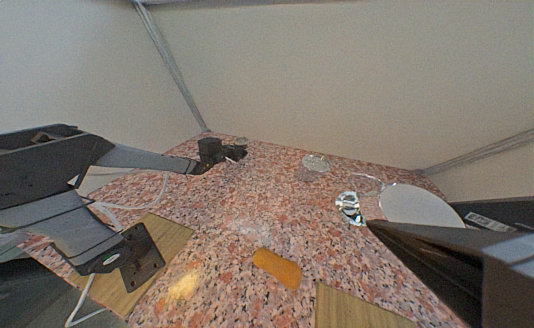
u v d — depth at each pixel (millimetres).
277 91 495
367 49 328
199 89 603
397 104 409
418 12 262
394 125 467
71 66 329
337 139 601
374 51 327
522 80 294
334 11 294
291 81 449
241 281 287
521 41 255
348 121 509
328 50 352
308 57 378
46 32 286
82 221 170
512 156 388
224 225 383
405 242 88
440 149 490
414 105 398
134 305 248
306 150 729
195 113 726
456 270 65
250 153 685
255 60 428
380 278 300
